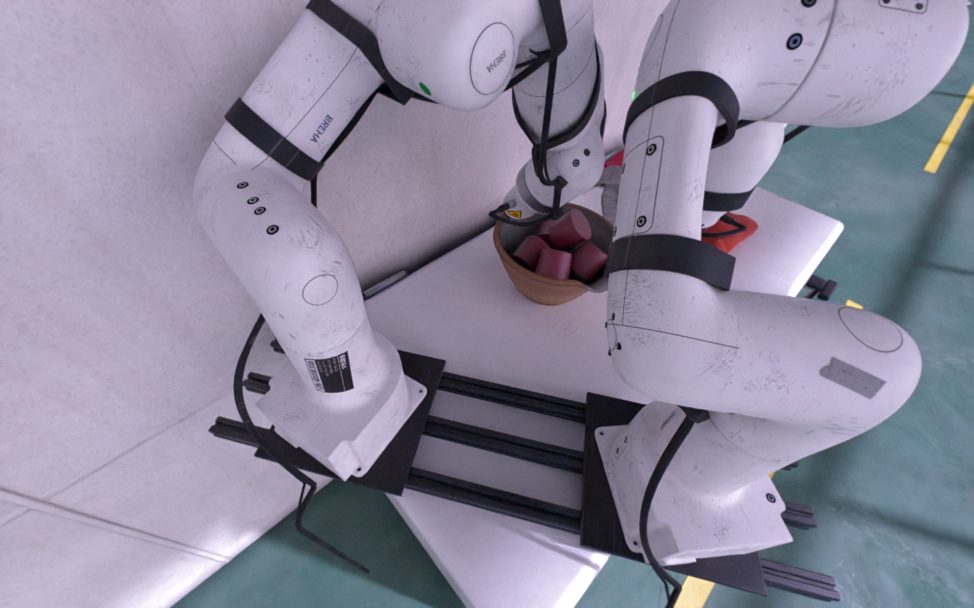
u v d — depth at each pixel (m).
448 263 0.686
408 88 0.321
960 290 1.548
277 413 0.387
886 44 0.213
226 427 0.462
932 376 1.275
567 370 0.548
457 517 0.421
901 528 0.974
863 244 1.724
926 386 1.249
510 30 0.257
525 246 0.578
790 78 0.228
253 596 0.847
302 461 0.430
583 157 0.438
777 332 0.211
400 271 0.659
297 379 0.413
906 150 2.335
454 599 0.854
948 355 1.334
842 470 1.064
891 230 1.799
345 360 0.343
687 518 0.336
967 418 1.179
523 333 0.589
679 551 0.319
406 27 0.255
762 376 0.210
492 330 0.591
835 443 0.242
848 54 0.217
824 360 0.207
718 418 0.283
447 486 0.426
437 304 0.622
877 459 1.087
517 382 0.533
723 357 0.211
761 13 0.215
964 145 2.403
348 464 0.406
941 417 1.179
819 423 0.225
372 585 0.866
